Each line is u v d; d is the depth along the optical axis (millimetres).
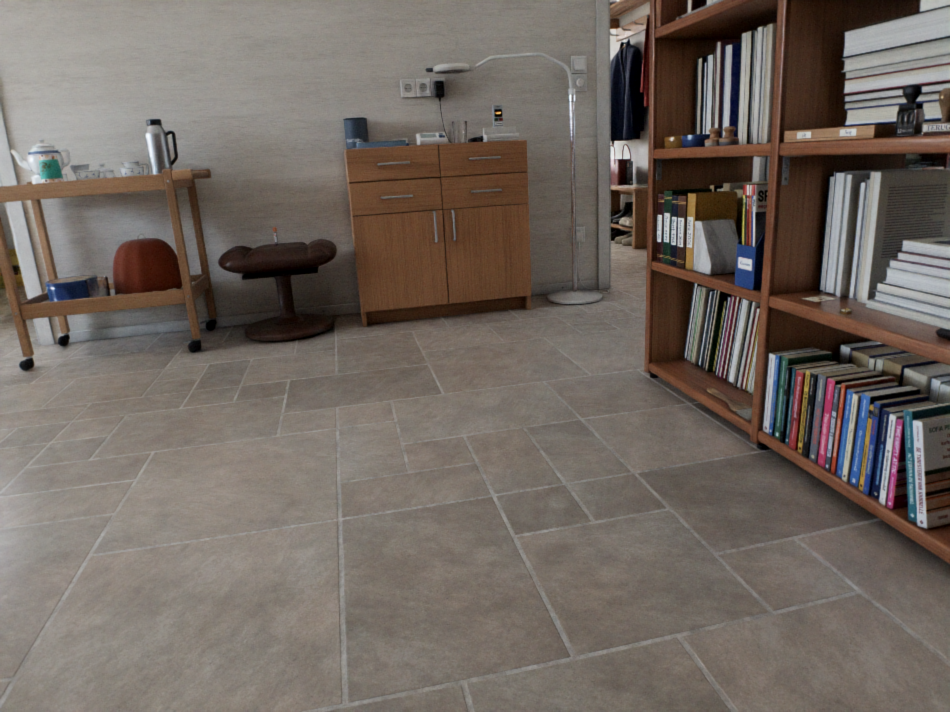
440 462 1539
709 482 1370
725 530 1192
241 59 2773
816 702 801
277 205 2973
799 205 1342
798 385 1335
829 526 1180
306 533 1265
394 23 2864
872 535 1142
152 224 2879
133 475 1553
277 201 2968
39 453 1711
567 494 1358
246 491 1447
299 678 897
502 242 2901
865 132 1077
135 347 2771
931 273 1120
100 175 2612
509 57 2866
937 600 963
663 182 1849
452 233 2842
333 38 2828
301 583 1110
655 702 822
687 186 1868
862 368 1285
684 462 1465
